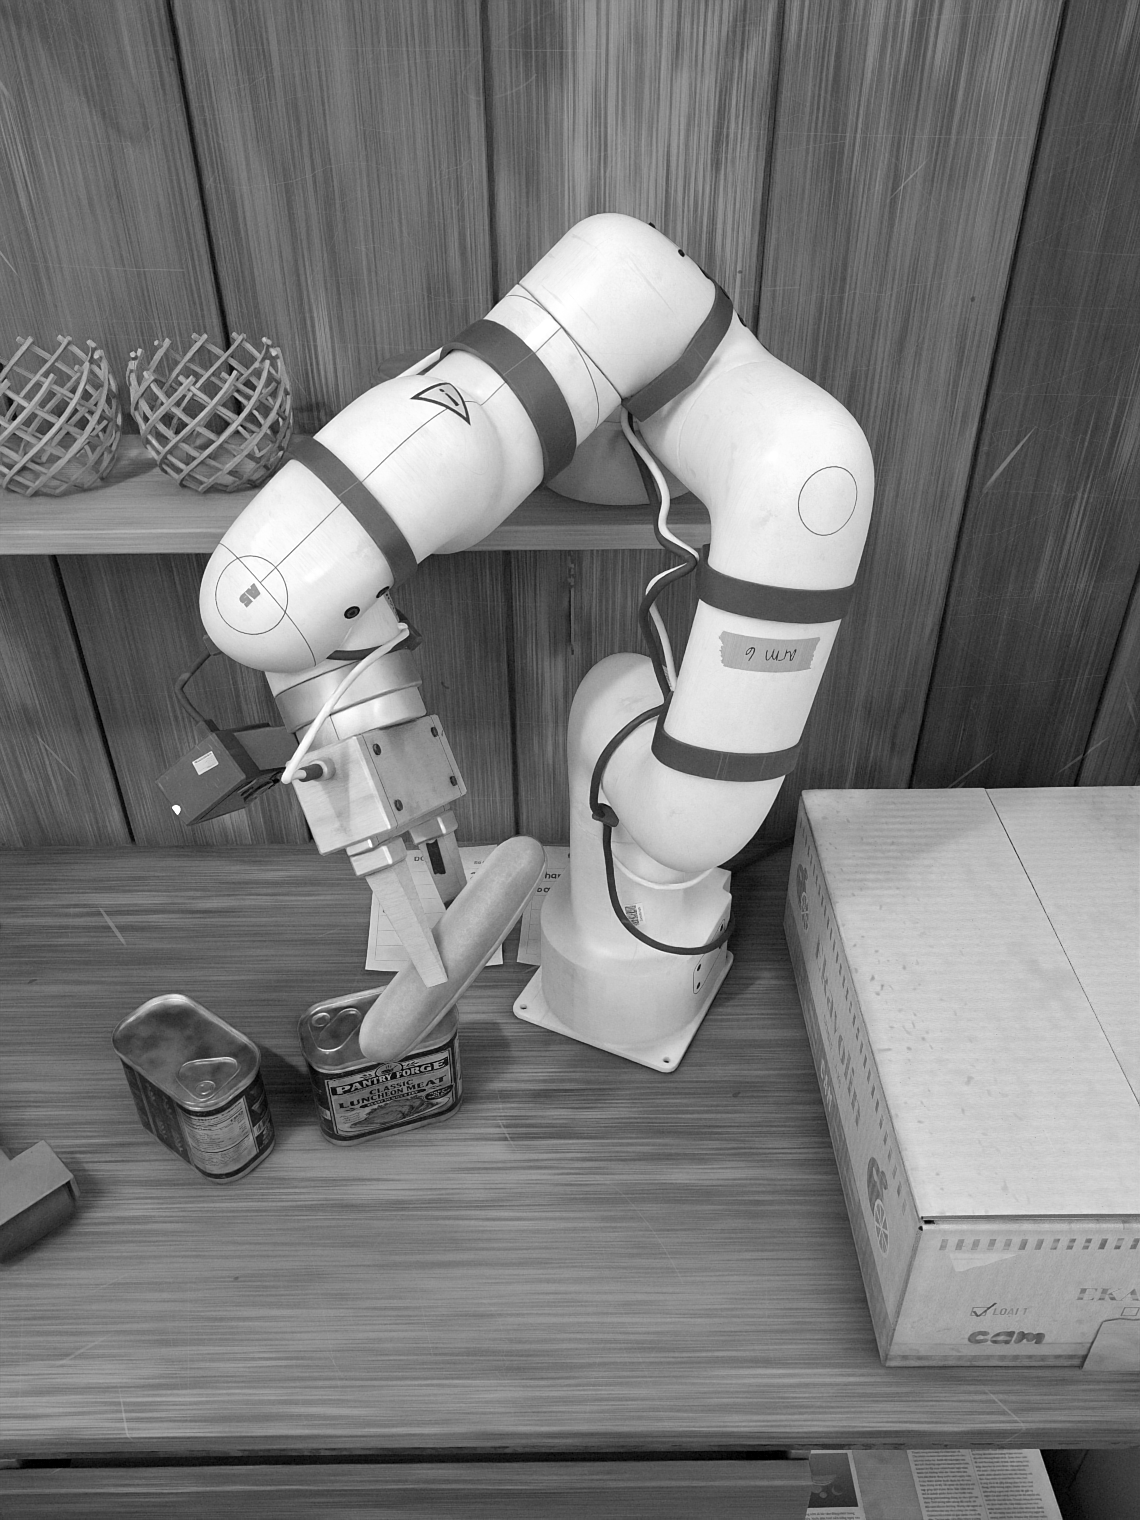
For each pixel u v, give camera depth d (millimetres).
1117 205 763
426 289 790
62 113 731
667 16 703
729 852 680
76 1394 671
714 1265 730
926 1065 677
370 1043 637
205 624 588
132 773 1015
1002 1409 660
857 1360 682
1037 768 1016
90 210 762
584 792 779
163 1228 754
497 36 709
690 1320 702
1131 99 729
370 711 626
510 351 583
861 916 776
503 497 611
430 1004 639
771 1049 866
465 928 641
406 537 567
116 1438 654
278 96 726
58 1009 904
